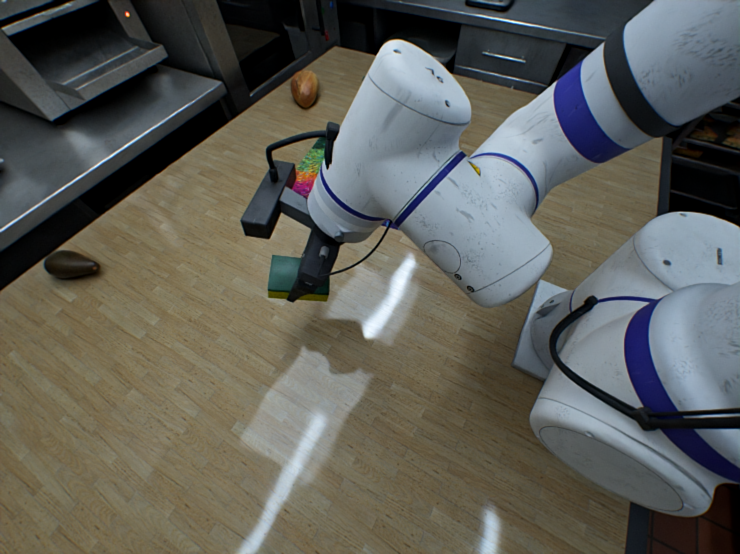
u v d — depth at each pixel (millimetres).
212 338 610
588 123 267
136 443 512
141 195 831
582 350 331
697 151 1457
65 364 584
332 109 1045
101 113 937
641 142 270
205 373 573
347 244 733
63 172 790
